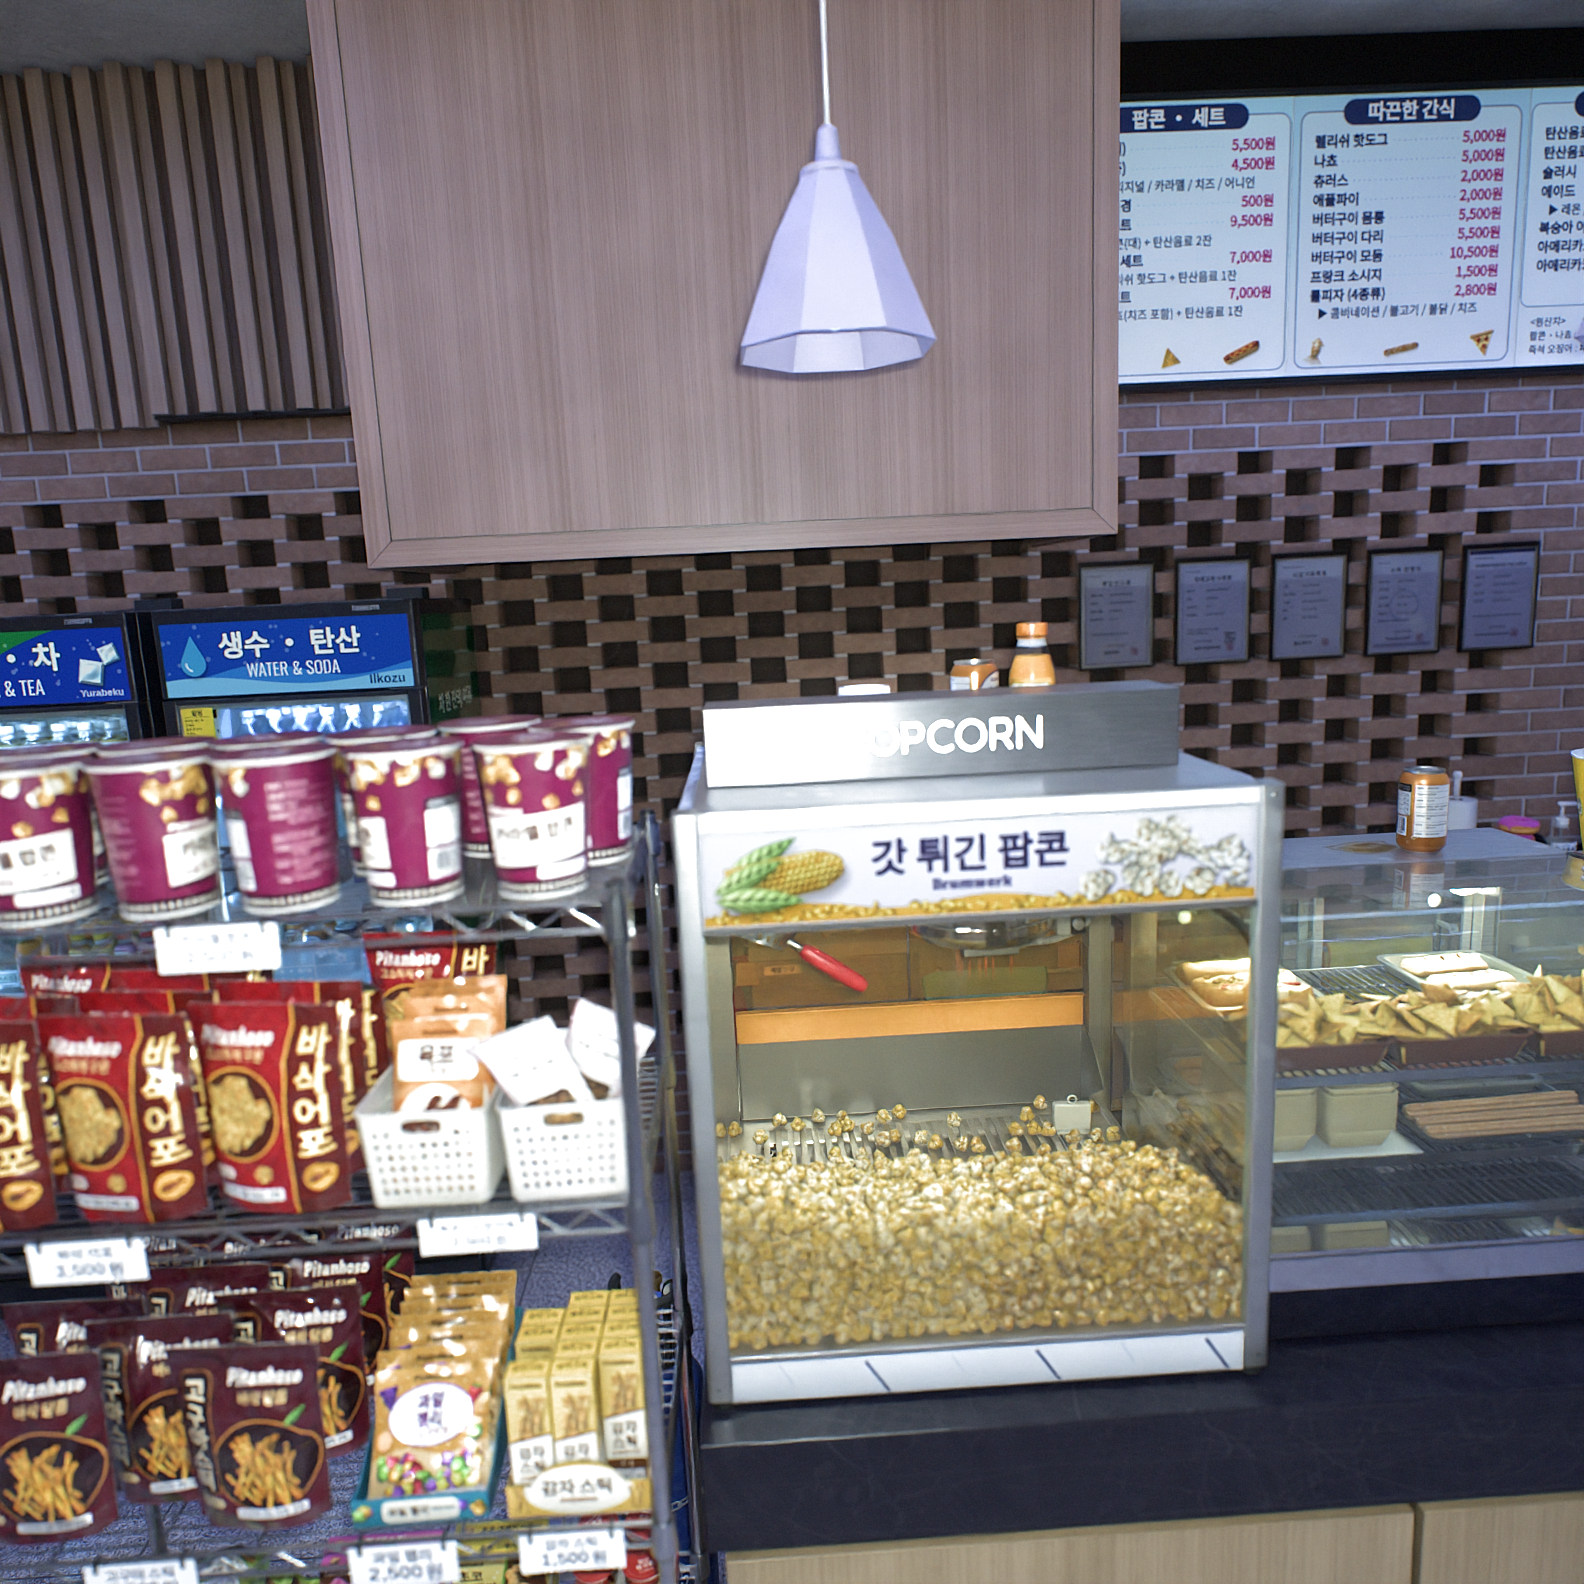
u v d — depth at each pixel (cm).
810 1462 122.4
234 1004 108.2
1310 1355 131.2
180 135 289.3
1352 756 337.6
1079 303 245.7
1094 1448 123.5
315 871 105.0
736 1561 126.6
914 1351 126.5
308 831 103.9
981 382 247.8
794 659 327.1
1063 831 116.9
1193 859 117.9
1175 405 318.1
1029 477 251.8
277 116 289.4
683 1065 346.9
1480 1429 124.9
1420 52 304.1
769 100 236.3
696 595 322.4
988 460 250.8
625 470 248.3
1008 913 118.0
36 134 289.8
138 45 278.6
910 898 117.5
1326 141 301.5
